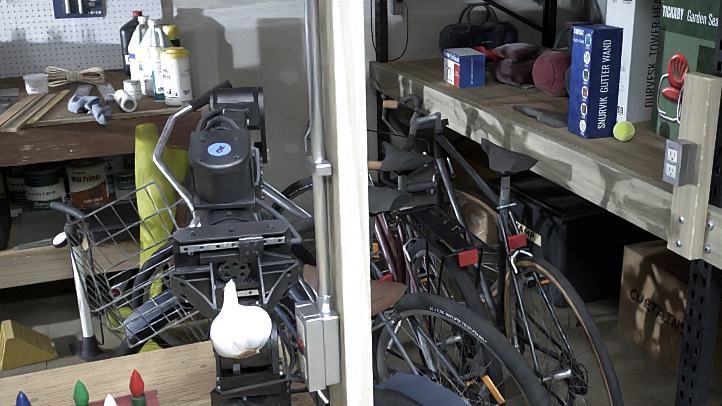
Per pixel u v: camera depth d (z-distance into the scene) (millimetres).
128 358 1416
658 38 2652
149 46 3193
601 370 1978
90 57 3841
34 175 3556
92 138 3052
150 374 1364
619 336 3194
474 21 4457
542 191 3598
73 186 3643
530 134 2790
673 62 2579
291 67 4198
